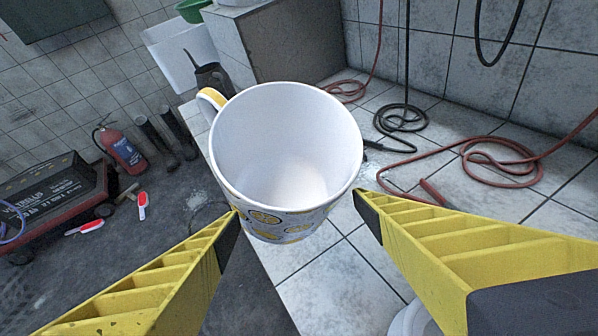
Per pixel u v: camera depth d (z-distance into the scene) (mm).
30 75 1573
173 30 1715
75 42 1598
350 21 775
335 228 461
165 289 77
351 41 816
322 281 399
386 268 389
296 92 159
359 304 363
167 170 1925
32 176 1614
